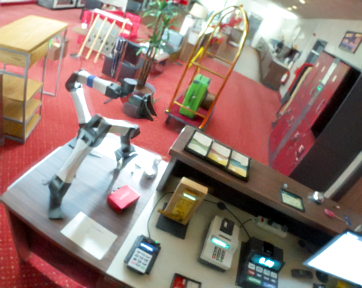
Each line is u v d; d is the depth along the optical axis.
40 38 1.908
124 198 1.190
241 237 1.323
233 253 1.128
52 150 2.278
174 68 5.643
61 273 1.419
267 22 14.430
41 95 2.380
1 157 1.923
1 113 1.846
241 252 1.230
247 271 1.092
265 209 1.461
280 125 4.016
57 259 1.277
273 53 9.065
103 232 1.039
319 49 6.731
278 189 1.265
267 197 1.171
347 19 4.167
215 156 1.279
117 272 0.913
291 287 1.131
